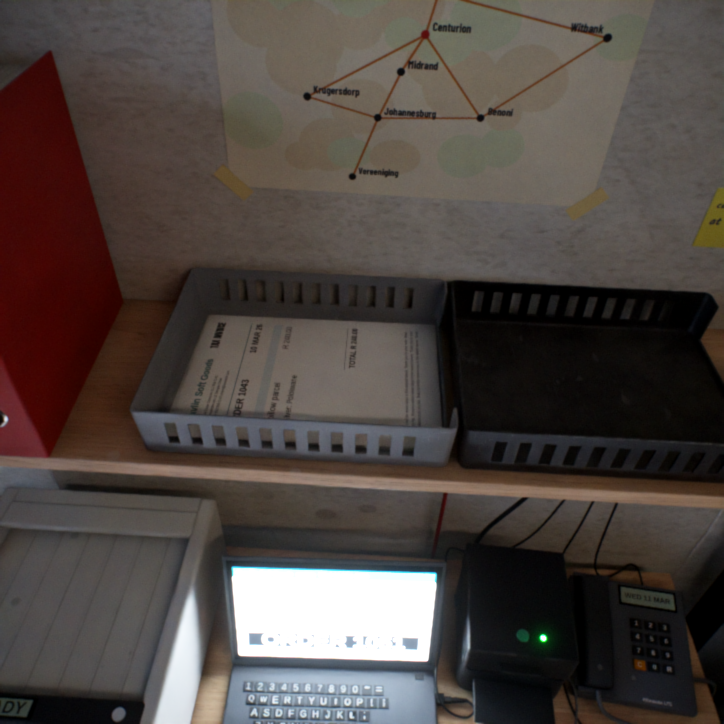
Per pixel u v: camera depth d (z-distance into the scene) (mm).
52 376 657
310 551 1194
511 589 983
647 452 671
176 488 1152
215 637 1070
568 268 790
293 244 789
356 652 1002
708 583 1269
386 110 669
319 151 704
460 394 646
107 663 880
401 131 683
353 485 656
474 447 625
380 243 781
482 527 1181
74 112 691
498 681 971
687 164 692
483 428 692
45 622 921
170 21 624
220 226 777
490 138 683
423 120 674
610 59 623
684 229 745
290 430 680
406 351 779
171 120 691
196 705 990
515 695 956
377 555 1191
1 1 620
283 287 834
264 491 1143
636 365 774
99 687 856
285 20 616
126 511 1029
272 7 609
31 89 602
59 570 982
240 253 802
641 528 1155
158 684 832
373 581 934
